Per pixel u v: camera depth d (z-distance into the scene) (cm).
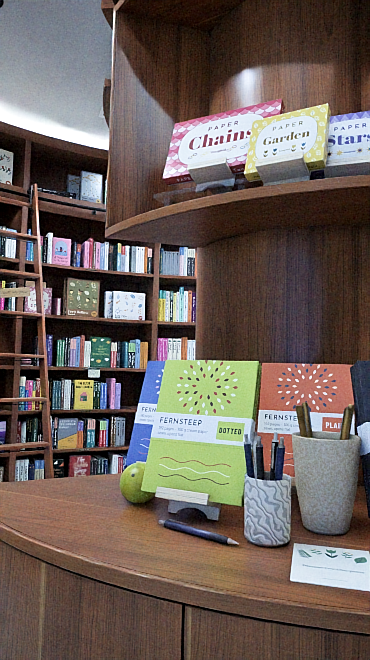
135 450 102.4
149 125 125.2
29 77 310.6
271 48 114.6
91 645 59.2
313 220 103.9
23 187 354.0
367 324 105.5
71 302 372.5
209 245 125.8
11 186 348.8
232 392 81.3
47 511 79.8
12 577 69.4
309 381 95.5
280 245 109.8
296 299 107.5
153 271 395.1
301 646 49.8
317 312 106.1
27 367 350.0
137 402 413.2
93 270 378.4
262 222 106.2
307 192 87.7
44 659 63.5
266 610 50.7
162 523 73.5
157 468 81.6
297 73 111.4
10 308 346.4
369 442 71.8
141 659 55.7
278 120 95.6
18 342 346.8
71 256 382.4
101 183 389.1
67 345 368.2
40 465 353.6
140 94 125.0
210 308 123.5
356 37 110.2
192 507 79.1
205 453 79.0
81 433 368.6
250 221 105.7
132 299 393.2
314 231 107.5
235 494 74.4
